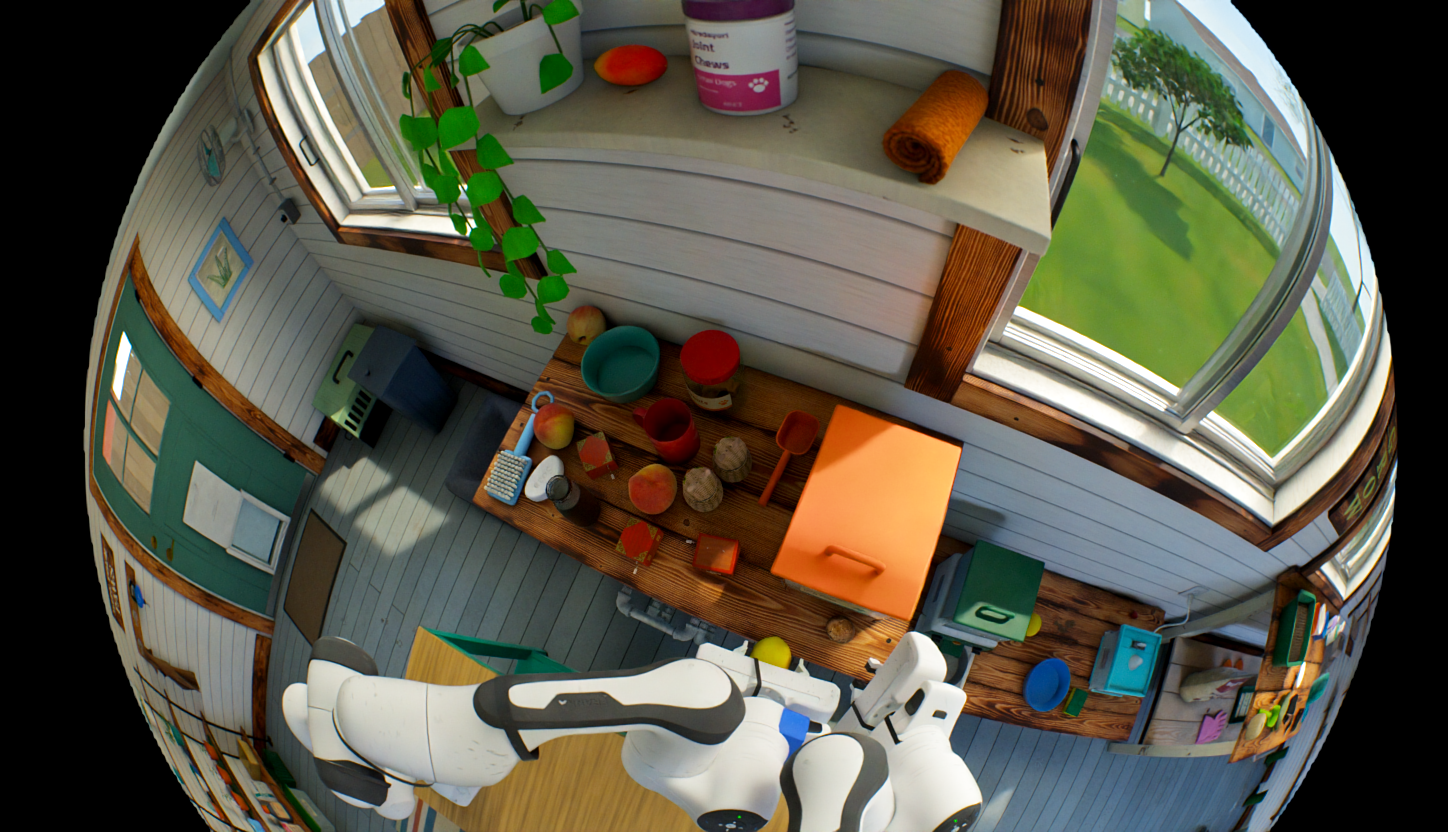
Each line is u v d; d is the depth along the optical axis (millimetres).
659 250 787
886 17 315
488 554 1728
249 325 1258
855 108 359
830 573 666
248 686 1289
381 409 1950
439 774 328
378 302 1660
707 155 361
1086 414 679
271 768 1197
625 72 372
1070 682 1141
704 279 814
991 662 1209
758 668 646
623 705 411
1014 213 300
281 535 1696
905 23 313
